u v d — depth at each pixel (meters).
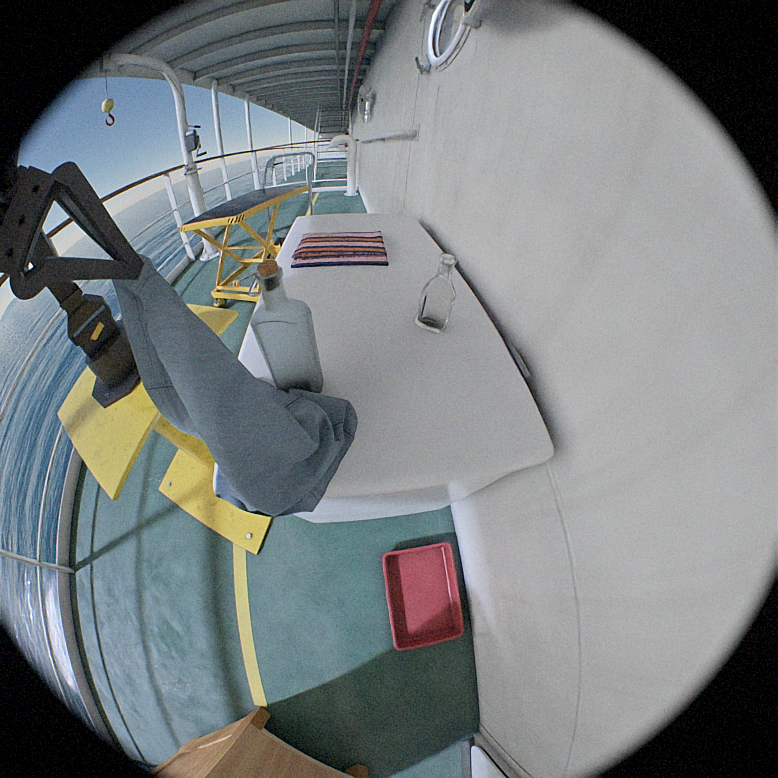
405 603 0.614
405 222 0.764
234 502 0.236
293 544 0.706
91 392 0.302
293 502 0.244
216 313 0.435
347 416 0.300
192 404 0.148
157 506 0.687
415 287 0.491
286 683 0.400
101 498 0.623
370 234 0.621
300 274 0.502
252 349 0.367
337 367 0.355
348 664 0.476
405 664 0.482
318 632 0.539
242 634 0.488
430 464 0.282
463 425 0.314
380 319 0.421
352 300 0.449
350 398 0.327
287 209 2.751
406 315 0.432
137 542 0.578
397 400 0.329
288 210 2.711
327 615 0.578
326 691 0.401
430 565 0.690
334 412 0.292
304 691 0.390
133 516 0.633
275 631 0.520
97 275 0.053
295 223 0.730
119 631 0.298
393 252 0.589
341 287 0.474
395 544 0.732
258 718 0.247
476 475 0.285
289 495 0.244
